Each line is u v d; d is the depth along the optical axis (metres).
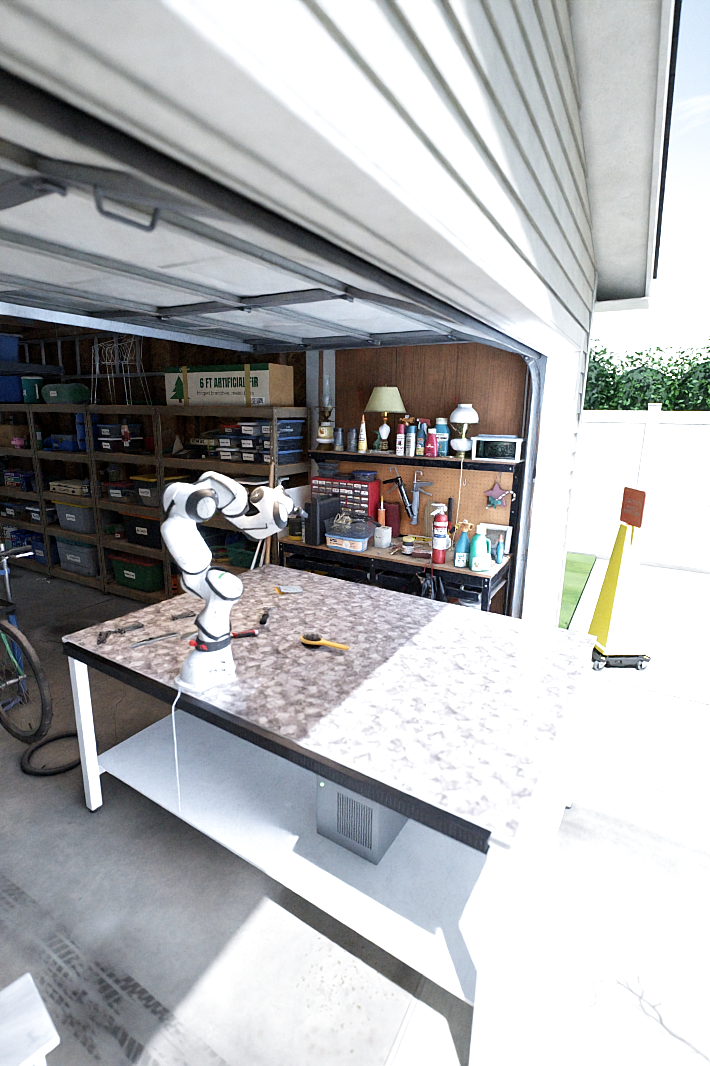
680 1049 1.498
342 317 2.715
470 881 1.758
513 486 3.275
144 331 3.003
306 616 2.404
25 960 1.714
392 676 1.872
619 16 1.658
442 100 0.930
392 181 0.785
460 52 0.971
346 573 3.406
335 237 0.938
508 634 2.239
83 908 1.893
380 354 3.630
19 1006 1.144
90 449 4.728
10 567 5.860
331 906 1.663
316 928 1.831
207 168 0.671
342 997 1.618
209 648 1.810
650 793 2.505
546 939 1.804
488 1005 1.309
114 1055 1.466
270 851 1.866
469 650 2.084
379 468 3.736
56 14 0.437
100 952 1.742
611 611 3.666
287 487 4.360
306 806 2.079
